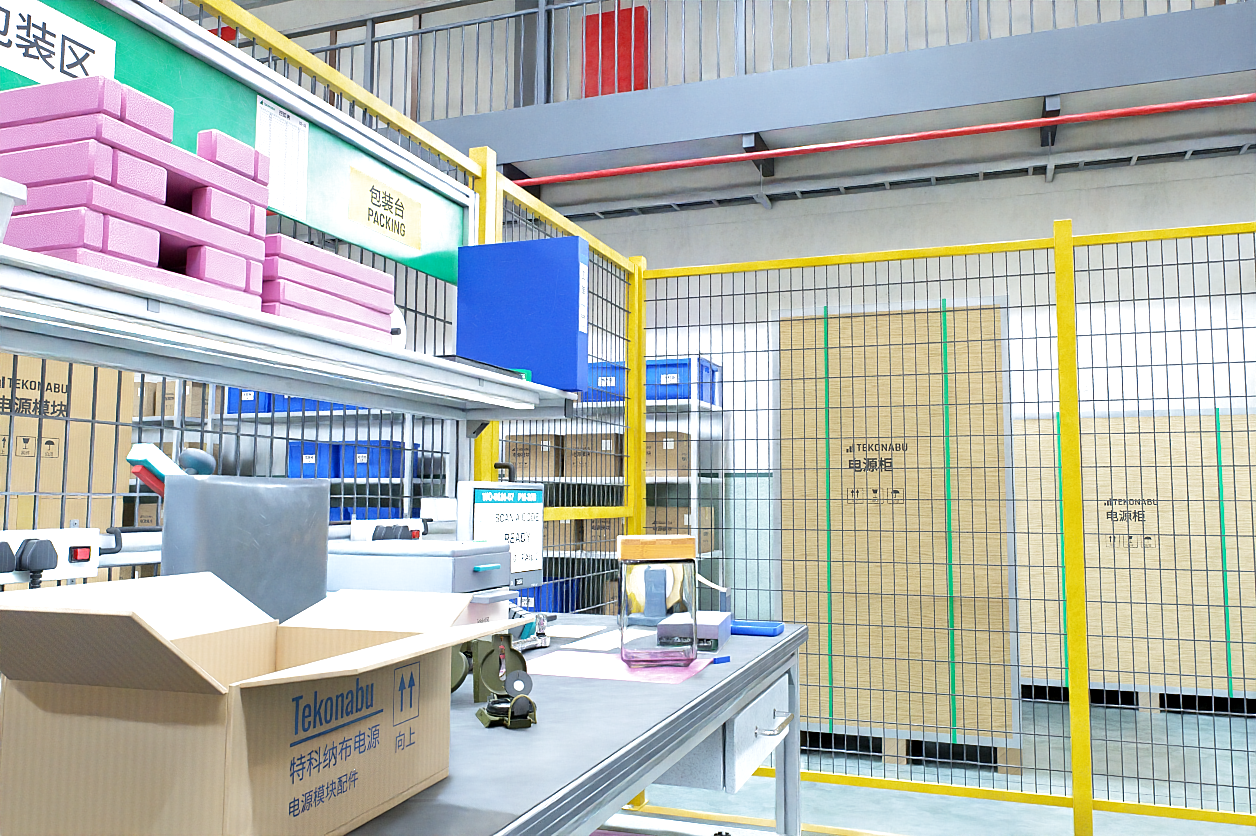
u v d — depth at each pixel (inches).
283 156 63.39
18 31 46.07
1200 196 240.35
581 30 362.16
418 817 28.82
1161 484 193.44
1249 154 237.49
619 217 292.66
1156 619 191.80
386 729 29.39
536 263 79.94
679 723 43.29
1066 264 118.04
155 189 42.45
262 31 65.99
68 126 40.26
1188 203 241.12
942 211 260.95
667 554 54.54
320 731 26.24
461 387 65.56
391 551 57.84
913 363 156.99
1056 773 147.96
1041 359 249.58
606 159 280.34
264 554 41.93
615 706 44.43
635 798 130.70
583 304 79.40
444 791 31.39
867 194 268.10
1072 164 246.07
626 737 38.63
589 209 285.27
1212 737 171.04
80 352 48.07
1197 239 239.79
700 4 268.30
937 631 152.42
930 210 262.03
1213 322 237.13
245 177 47.98
